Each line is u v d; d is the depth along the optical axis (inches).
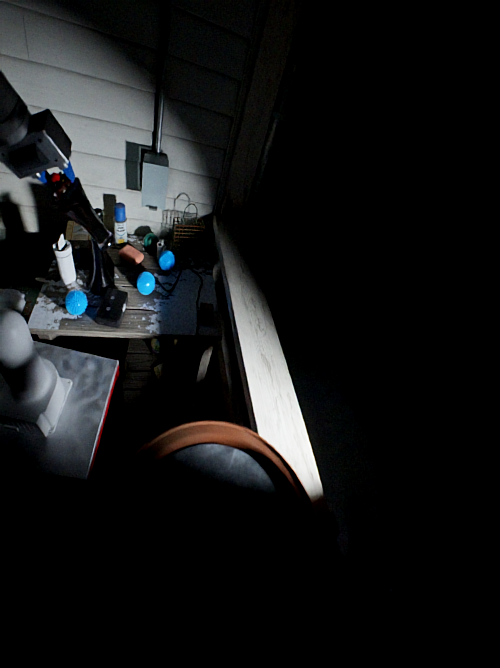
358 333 76.30
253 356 27.05
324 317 69.83
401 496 40.11
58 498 39.32
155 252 40.29
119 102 28.99
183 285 37.78
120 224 35.70
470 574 41.23
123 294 31.42
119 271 35.16
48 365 22.34
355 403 42.19
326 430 38.95
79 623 9.81
